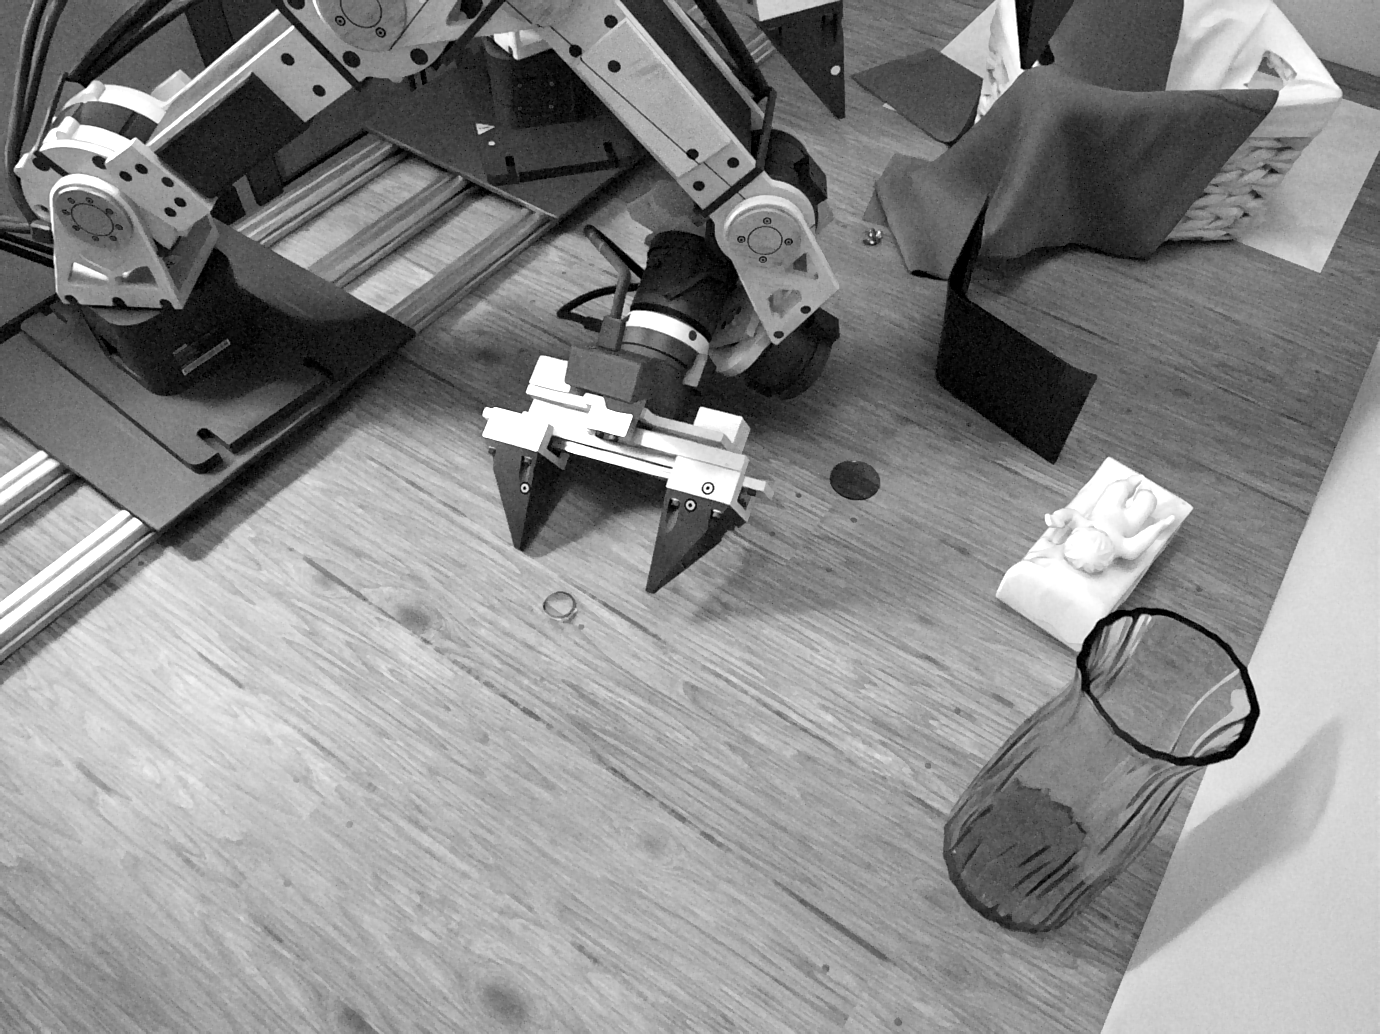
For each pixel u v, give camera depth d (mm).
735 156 546
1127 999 484
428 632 623
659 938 519
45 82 1655
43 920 516
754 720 593
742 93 578
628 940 518
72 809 551
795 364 678
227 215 2056
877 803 565
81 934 513
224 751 573
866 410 746
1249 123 760
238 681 600
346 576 646
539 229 849
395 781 565
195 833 545
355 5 479
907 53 1053
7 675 598
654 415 618
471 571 651
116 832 544
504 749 578
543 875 536
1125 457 725
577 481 698
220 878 531
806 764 578
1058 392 671
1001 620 639
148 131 586
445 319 792
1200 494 706
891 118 979
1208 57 866
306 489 688
